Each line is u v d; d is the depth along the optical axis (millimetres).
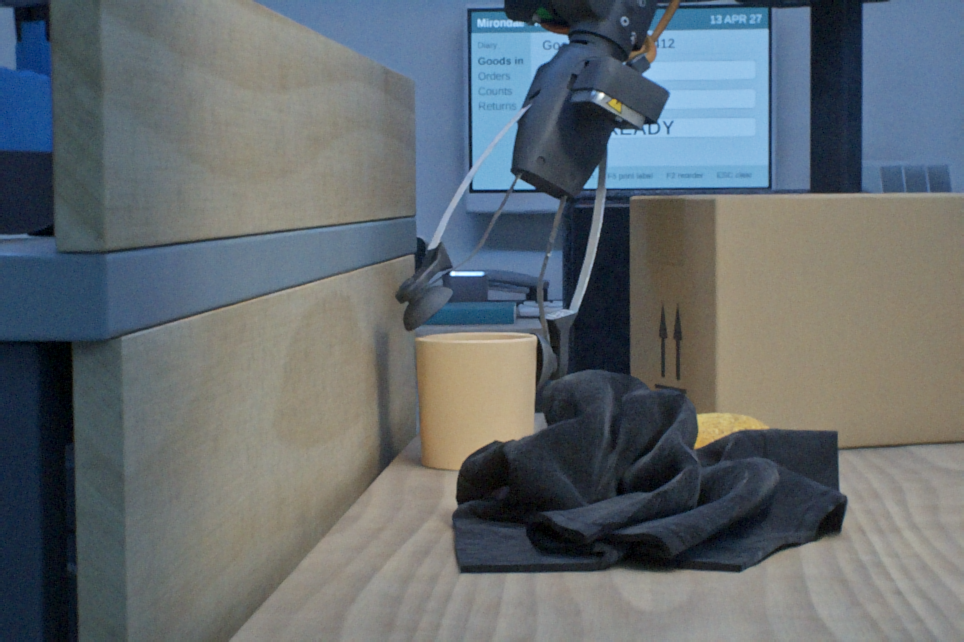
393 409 1538
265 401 1011
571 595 935
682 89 3277
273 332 1034
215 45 895
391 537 1097
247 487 964
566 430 1080
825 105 1879
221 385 905
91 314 711
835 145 1876
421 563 1019
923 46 3333
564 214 2642
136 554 751
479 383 1349
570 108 1423
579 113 1424
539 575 984
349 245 1307
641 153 3289
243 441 955
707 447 1135
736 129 3275
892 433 1461
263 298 1008
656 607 906
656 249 1491
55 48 706
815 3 1878
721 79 3272
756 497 1019
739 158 3278
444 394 1355
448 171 3402
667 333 1479
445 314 2858
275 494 1038
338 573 994
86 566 738
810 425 1437
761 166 3276
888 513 1163
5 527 739
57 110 708
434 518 1159
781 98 3355
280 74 1057
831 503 1072
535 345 1378
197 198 857
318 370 1179
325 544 1077
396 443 1556
